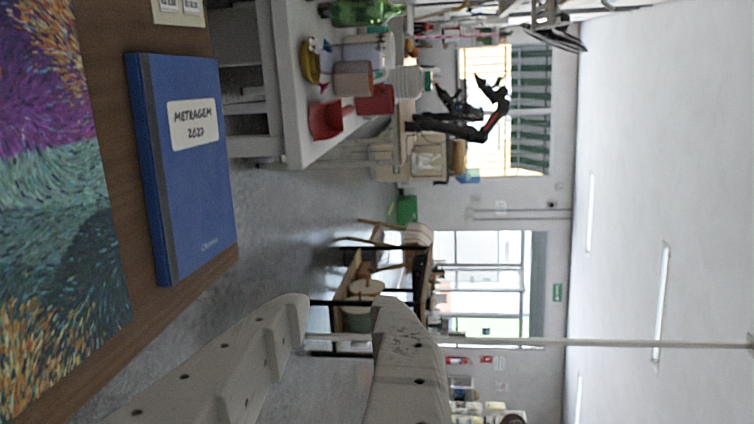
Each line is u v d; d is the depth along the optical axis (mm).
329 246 4549
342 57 1267
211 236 572
